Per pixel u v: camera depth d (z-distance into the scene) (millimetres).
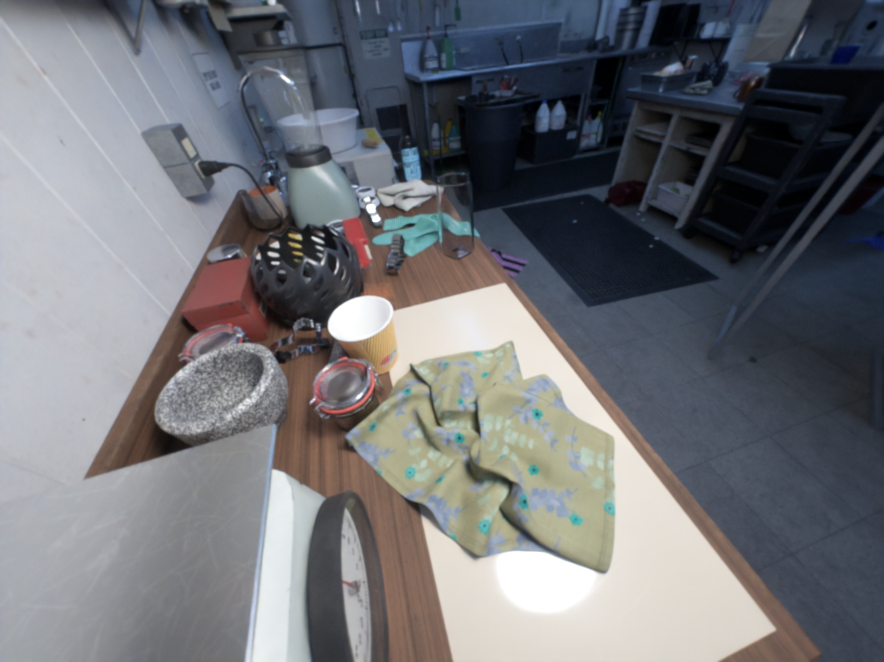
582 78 3319
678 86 2239
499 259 2258
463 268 661
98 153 449
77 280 367
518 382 418
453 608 273
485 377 444
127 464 342
